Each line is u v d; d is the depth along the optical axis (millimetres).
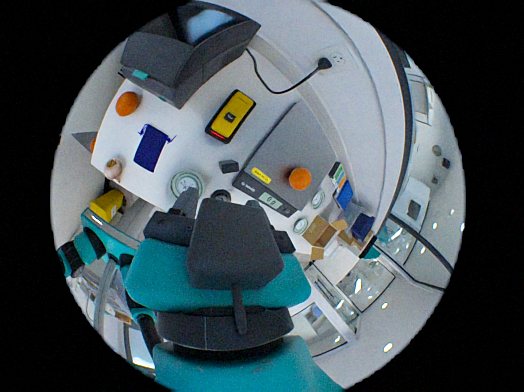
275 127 269
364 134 243
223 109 199
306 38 70
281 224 475
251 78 201
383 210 443
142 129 153
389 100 77
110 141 110
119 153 142
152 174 214
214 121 205
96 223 169
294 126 263
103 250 184
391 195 306
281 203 379
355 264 2334
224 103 202
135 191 204
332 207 613
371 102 130
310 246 711
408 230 313
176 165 236
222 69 164
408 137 104
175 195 252
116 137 119
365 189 498
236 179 296
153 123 164
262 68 192
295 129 268
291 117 249
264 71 198
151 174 213
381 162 262
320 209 558
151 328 111
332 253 851
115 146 127
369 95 118
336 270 2661
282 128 255
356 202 678
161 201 251
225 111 201
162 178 231
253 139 287
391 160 202
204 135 235
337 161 447
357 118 215
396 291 729
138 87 90
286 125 255
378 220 582
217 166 282
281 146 276
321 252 588
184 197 86
